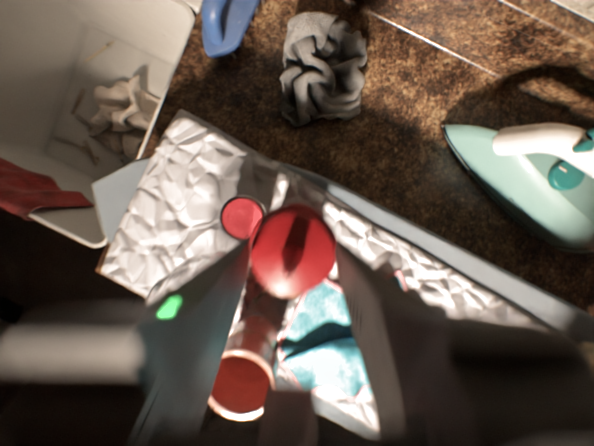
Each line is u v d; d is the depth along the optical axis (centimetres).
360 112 39.2
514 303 30.4
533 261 40.5
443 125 38.2
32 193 51.7
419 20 35.0
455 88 38.1
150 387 5.4
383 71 38.4
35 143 75.8
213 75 39.7
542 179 32.0
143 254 31.7
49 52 68.8
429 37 36.9
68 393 5.2
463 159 38.4
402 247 30.0
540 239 39.3
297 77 37.3
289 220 12.6
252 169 29.9
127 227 31.4
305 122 38.7
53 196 54.6
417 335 5.8
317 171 40.6
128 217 31.2
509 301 30.4
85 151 78.1
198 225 31.0
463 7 30.5
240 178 30.1
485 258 40.8
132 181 31.0
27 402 5.1
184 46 39.4
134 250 31.7
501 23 30.2
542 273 40.6
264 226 12.7
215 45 35.8
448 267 30.0
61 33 69.3
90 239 49.6
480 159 35.7
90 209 60.7
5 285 146.4
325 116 36.8
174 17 48.0
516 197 35.5
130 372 5.1
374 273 9.1
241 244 11.6
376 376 8.2
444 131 38.3
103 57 74.6
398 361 6.7
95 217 58.3
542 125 27.7
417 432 5.4
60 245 141.8
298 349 31.0
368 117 39.2
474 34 33.1
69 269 143.2
